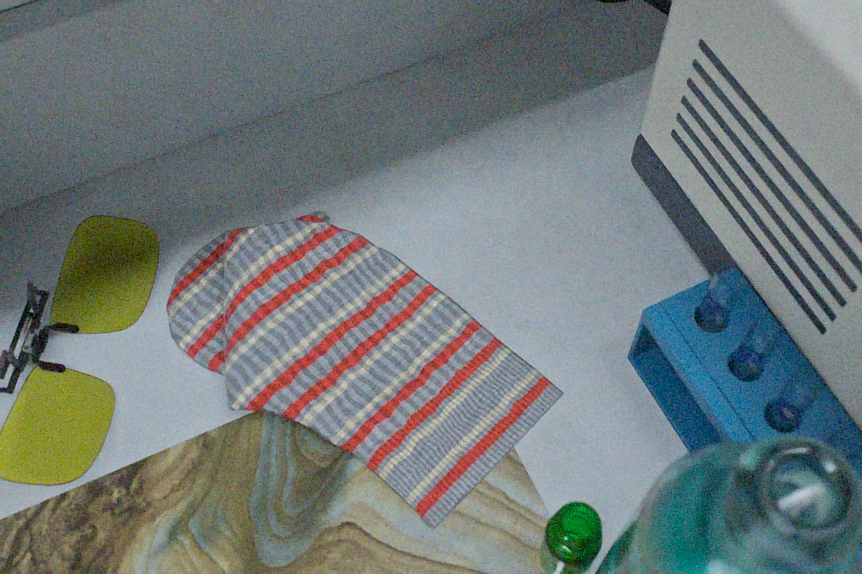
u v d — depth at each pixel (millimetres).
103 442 406
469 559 383
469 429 408
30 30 401
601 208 471
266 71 476
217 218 472
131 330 440
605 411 417
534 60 522
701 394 371
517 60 522
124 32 420
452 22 507
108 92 443
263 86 484
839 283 345
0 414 420
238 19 442
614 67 519
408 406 413
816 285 359
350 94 512
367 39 490
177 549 387
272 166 488
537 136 495
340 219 470
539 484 400
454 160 488
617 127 497
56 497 399
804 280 364
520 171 484
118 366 431
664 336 384
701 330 385
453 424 409
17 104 426
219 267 452
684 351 380
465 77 517
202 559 385
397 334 432
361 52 495
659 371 422
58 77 424
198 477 403
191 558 385
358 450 404
